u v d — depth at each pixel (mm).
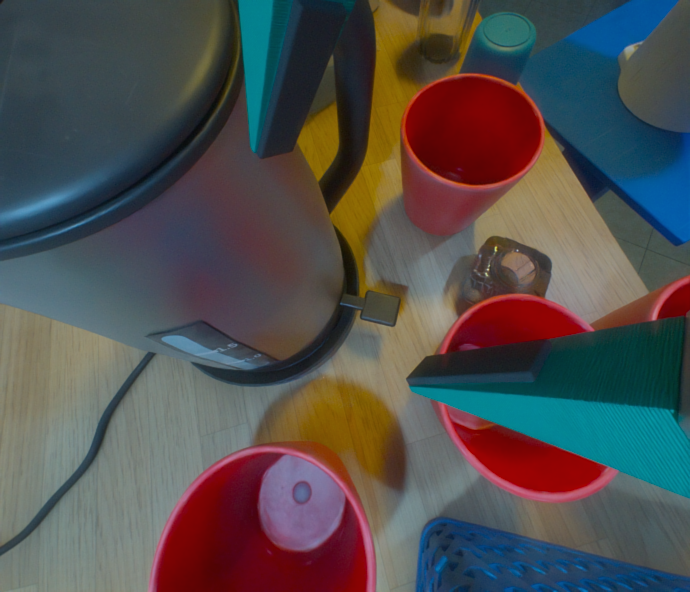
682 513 219
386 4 392
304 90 55
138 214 69
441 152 282
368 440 237
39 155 58
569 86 416
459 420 233
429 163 292
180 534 148
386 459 233
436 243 287
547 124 402
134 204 66
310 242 138
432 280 276
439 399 63
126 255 76
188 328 113
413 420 241
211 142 72
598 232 287
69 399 252
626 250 1249
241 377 235
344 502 218
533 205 297
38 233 62
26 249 63
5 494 233
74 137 59
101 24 65
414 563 213
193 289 97
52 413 249
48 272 72
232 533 188
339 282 209
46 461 239
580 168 510
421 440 236
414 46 369
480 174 278
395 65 360
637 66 392
